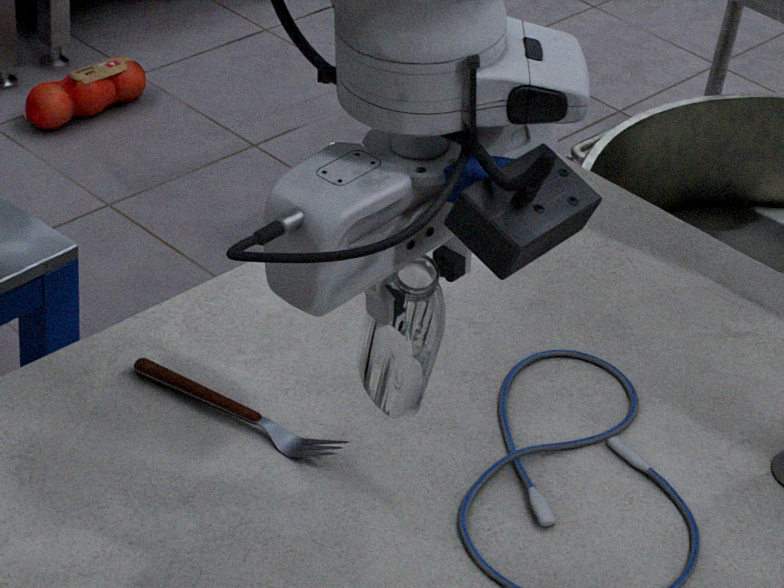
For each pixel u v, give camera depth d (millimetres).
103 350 1400
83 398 1348
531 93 871
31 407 1333
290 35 958
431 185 911
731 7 2414
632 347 1479
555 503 1306
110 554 1213
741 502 1329
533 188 862
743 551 1284
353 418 1363
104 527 1234
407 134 873
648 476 1343
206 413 1349
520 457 1345
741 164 2329
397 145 925
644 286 1557
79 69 2827
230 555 1224
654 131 2217
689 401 1426
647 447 1371
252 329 1444
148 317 1443
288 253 848
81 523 1235
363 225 900
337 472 1309
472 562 1244
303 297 897
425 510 1284
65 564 1201
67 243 1478
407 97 858
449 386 1409
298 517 1263
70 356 1389
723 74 2481
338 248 883
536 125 973
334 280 899
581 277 1559
